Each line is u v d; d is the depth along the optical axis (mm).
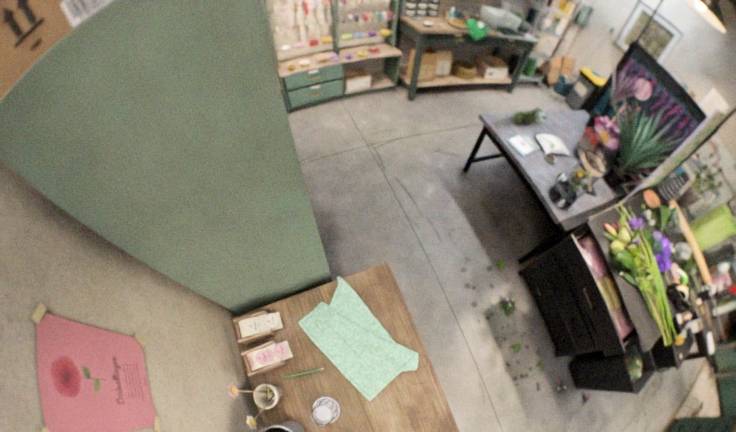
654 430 1487
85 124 179
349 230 2037
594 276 1109
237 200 452
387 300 946
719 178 1335
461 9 1872
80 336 268
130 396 337
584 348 1414
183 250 503
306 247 726
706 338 921
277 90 290
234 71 239
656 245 1085
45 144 154
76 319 271
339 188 2162
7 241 148
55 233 250
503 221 2120
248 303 927
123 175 277
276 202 506
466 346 1782
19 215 171
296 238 662
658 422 1510
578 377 1626
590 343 1353
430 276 1939
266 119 326
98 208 292
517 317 1856
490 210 2149
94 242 353
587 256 1180
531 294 1917
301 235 659
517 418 1614
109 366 314
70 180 220
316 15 1764
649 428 1501
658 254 1060
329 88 2344
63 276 260
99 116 185
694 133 698
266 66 251
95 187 260
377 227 2053
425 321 1833
